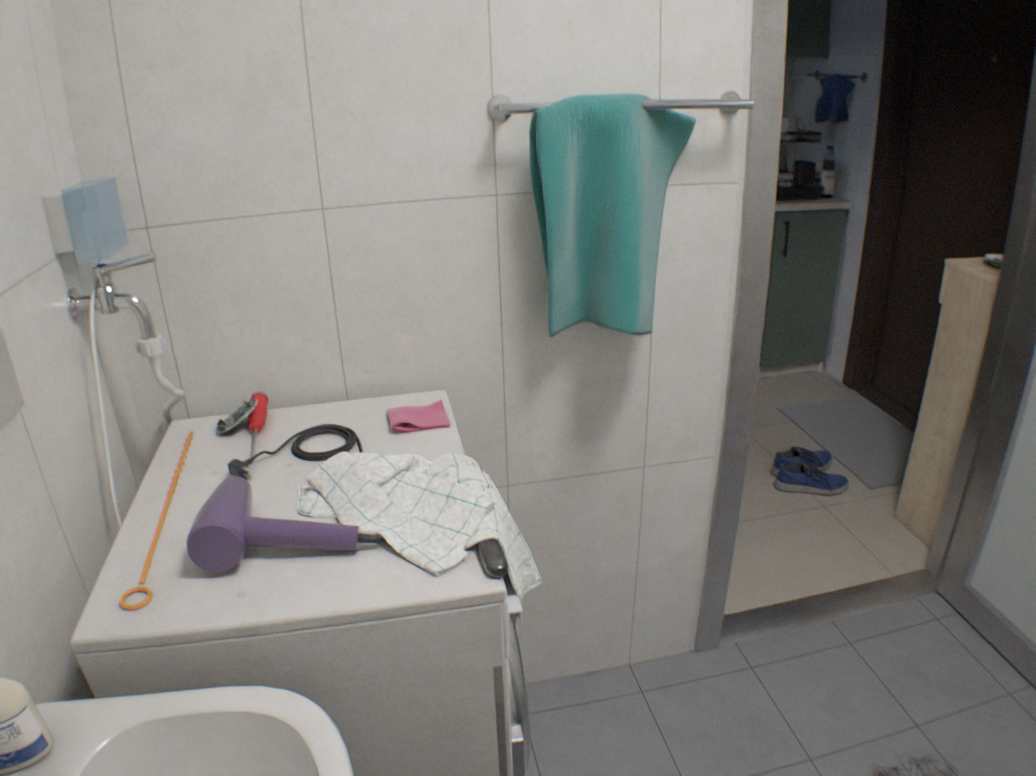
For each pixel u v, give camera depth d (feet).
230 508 2.859
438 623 2.711
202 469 3.601
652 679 5.686
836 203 9.844
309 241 3.966
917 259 9.169
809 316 10.600
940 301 6.462
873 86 9.016
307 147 3.754
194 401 4.223
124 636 2.491
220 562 2.772
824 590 6.517
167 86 3.482
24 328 2.847
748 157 4.202
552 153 3.697
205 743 2.334
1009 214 7.472
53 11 3.205
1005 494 5.486
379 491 3.151
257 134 3.675
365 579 2.778
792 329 10.638
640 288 3.951
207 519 2.744
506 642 2.836
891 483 8.079
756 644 5.957
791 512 7.717
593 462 4.932
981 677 5.331
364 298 4.163
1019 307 5.071
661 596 5.590
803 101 10.694
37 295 2.995
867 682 5.445
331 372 4.313
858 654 5.736
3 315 2.670
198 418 4.152
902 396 9.830
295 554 2.935
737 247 4.477
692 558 5.483
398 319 4.254
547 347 4.509
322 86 3.638
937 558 6.426
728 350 4.779
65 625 2.884
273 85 3.588
